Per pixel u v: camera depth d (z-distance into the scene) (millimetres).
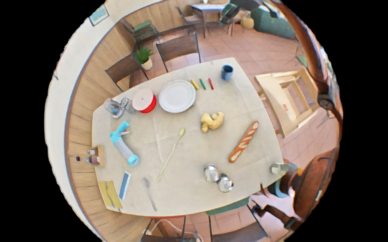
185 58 1639
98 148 474
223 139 474
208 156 459
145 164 474
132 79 1593
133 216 628
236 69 581
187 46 753
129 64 758
